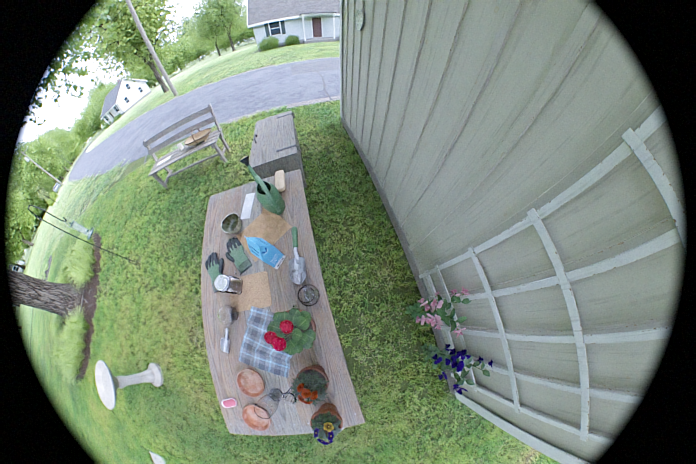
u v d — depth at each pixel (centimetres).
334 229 169.0
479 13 21.1
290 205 94.4
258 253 61.0
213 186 197.9
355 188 192.9
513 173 43.8
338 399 53.4
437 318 73.8
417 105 82.5
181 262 149.6
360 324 132.2
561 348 25.5
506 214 51.6
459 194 74.6
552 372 26.0
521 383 39.2
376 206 182.2
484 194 60.7
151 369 83.9
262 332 64.9
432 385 104.7
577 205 23.0
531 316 41.6
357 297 141.2
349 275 148.2
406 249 155.0
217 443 65.6
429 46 51.1
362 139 194.2
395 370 114.0
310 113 274.6
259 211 92.7
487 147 51.4
